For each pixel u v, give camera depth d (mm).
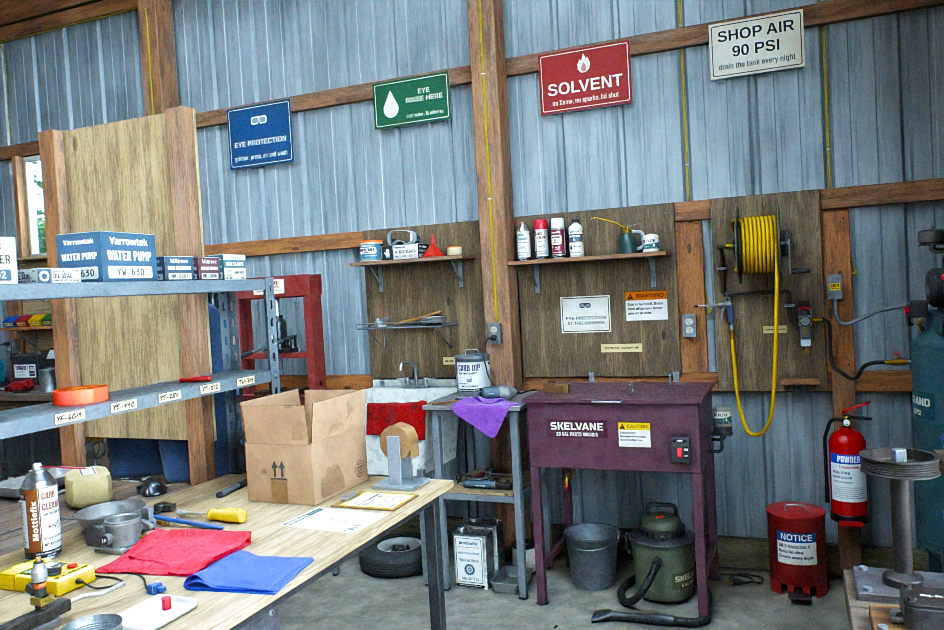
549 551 3459
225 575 1375
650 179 3668
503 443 3835
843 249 3330
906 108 3262
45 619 1203
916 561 3283
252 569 1413
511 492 3372
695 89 3568
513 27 3891
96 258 1660
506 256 3780
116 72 4921
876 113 3291
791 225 3388
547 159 3857
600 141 3753
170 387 1873
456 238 4013
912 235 3277
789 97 3417
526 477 3619
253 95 4523
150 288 1770
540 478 3294
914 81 3229
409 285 4133
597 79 3700
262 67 4488
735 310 3496
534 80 3862
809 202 3355
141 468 2475
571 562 3471
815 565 3205
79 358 2403
